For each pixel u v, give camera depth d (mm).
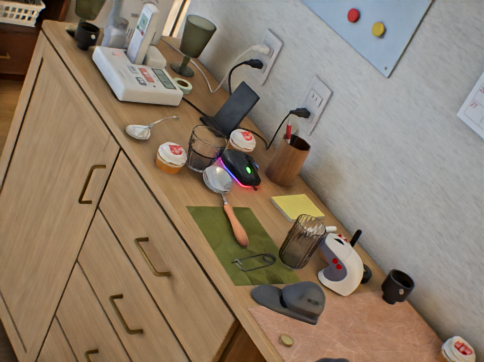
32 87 2184
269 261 1614
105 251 1866
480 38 1589
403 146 1740
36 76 2167
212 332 1541
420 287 1704
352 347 1505
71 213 2013
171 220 1666
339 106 1891
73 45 2073
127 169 1789
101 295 1880
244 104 1985
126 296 1791
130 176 1779
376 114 1801
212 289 1541
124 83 1913
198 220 1648
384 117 1783
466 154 1614
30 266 2203
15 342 2264
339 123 1891
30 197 2204
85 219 1942
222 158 1873
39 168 2160
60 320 2045
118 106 1905
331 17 1903
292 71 2019
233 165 1842
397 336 1593
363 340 1537
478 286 1592
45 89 2132
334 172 1903
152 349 1707
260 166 1947
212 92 2145
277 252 1670
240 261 1590
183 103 2056
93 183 1912
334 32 1904
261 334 1434
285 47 2039
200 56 2327
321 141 1937
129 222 1782
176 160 1734
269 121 2087
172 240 1649
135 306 1761
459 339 1580
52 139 2098
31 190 2199
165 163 1735
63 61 2047
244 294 1509
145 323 1729
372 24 1802
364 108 1829
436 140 1672
